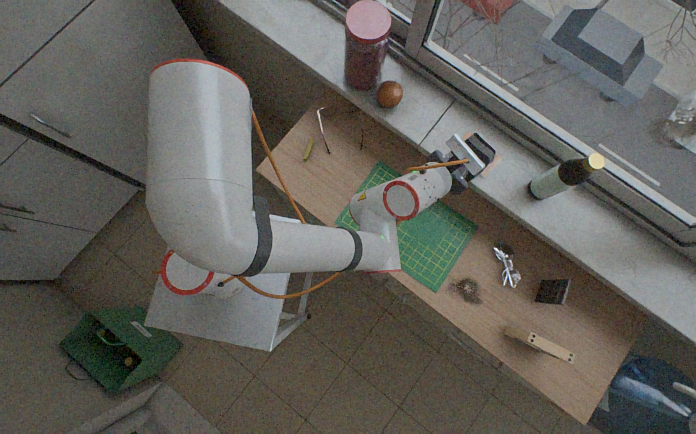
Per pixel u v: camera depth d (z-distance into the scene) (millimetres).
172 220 337
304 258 464
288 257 439
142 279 1718
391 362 1653
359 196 702
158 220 344
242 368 1641
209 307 888
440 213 975
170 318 882
